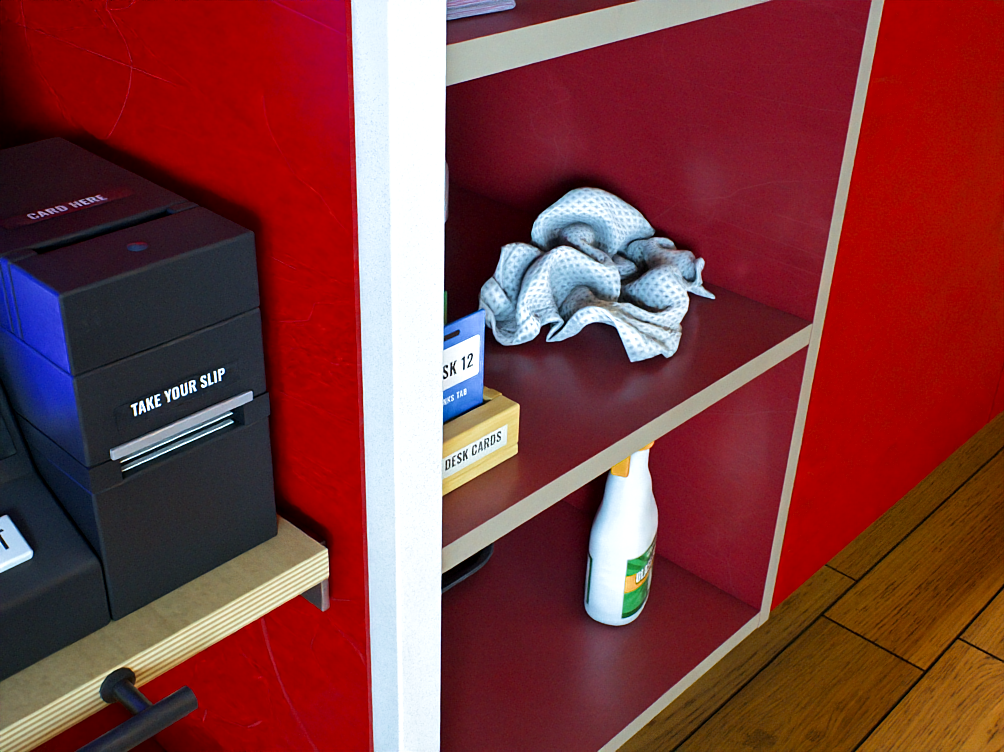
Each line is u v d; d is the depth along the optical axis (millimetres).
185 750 843
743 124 868
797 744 1052
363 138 473
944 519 1349
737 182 889
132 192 533
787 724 1072
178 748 852
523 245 873
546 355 829
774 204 873
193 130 554
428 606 597
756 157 870
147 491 509
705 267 937
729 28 849
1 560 485
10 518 499
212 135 544
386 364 516
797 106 832
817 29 802
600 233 915
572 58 958
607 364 820
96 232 500
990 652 1162
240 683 735
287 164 511
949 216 1010
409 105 462
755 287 910
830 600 1222
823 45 803
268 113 507
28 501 511
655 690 939
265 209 534
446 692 930
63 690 488
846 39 790
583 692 934
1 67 672
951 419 1224
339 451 561
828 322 906
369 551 579
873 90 818
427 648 610
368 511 567
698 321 881
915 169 921
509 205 1067
